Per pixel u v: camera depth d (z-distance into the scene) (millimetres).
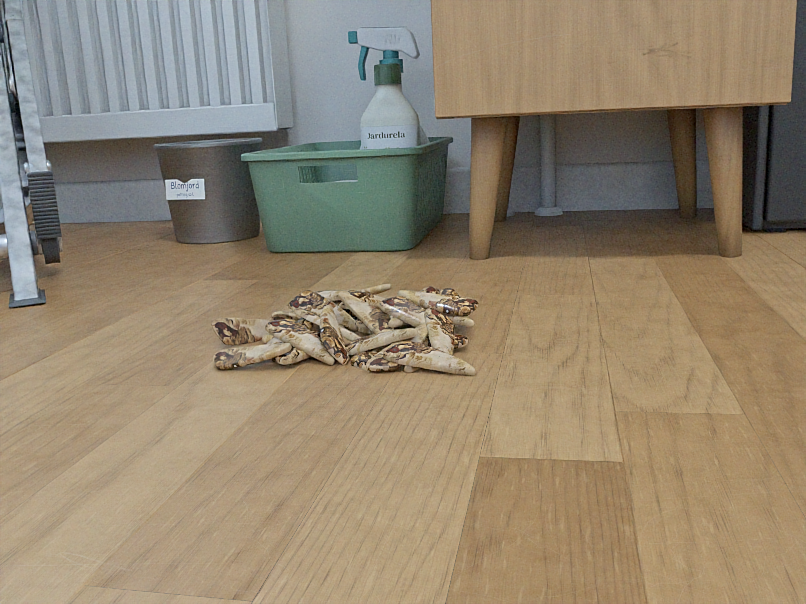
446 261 830
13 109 878
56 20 1158
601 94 716
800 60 840
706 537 287
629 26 696
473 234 823
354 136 1211
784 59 678
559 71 718
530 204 1177
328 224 905
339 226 903
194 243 1031
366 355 507
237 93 1123
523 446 373
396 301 548
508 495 326
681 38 690
